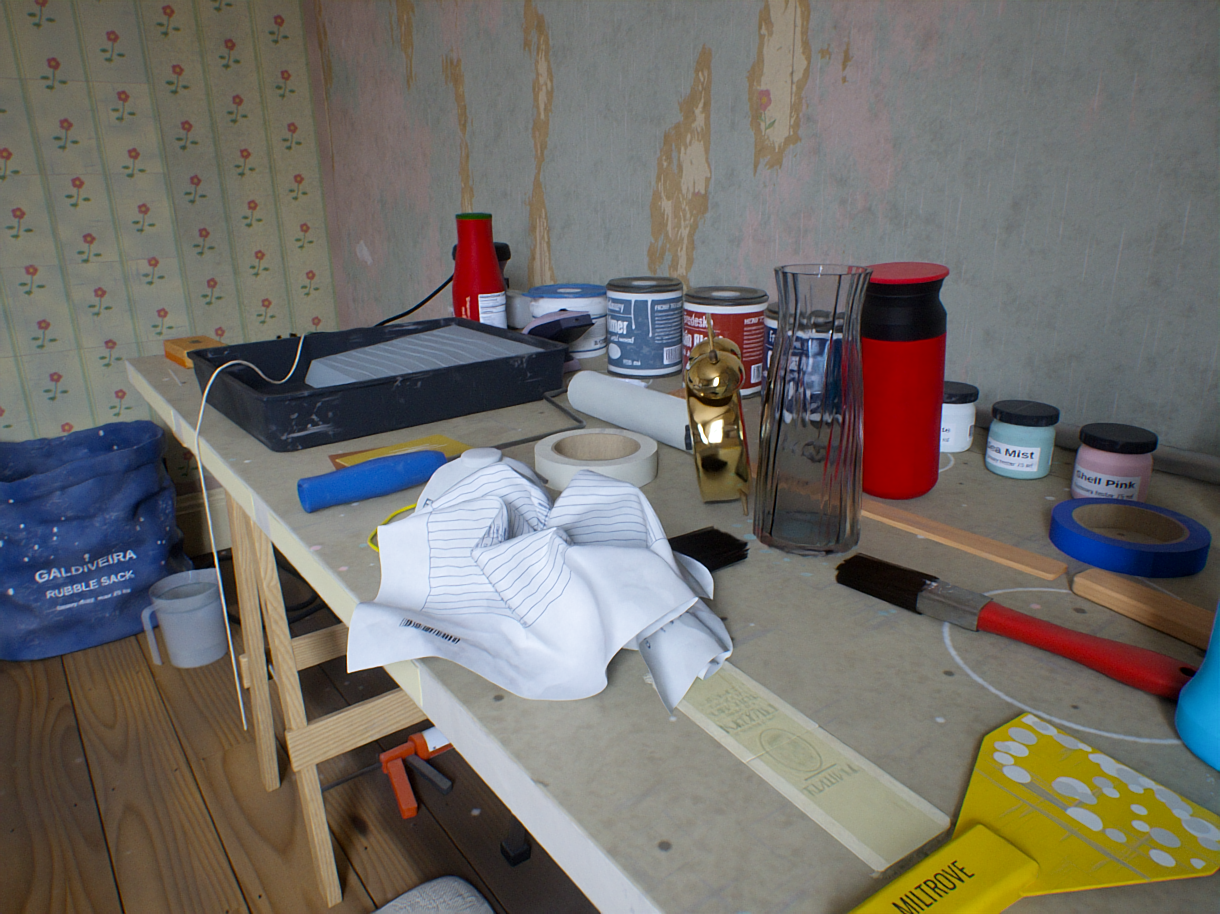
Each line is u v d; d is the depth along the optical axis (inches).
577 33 56.73
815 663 19.47
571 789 15.63
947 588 21.29
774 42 43.92
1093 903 13.11
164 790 61.12
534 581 19.30
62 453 85.87
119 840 56.61
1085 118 32.82
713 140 48.75
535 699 18.23
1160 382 32.55
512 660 19.45
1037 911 12.99
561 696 18.32
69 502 75.57
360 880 53.84
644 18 51.30
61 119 81.39
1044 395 36.27
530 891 52.28
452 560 21.50
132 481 79.13
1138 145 31.55
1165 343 32.15
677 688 18.16
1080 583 22.16
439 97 73.70
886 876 13.64
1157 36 30.39
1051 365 35.77
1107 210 32.84
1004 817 14.42
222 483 34.27
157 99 85.64
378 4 79.56
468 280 49.72
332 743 50.51
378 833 56.96
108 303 87.43
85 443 86.53
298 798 60.20
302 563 26.39
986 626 20.28
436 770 62.84
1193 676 17.98
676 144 51.25
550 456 30.37
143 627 81.72
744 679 18.86
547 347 42.71
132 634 81.08
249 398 34.52
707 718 17.55
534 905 51.29
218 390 38.43
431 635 18.90
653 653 18.47
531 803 16.12
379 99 83.53
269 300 96.82
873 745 16.72
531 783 15.93
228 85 89.09
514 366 39.67
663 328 44.72
